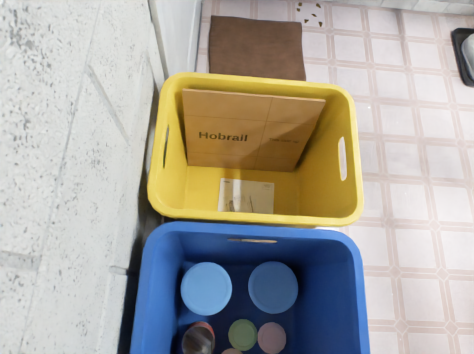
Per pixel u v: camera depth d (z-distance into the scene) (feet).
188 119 2.534
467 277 4.659
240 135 2.696
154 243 1.837
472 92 5.776
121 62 1.501
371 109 5.488
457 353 4.308
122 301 1.760
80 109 1.093
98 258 1.359
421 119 5.500
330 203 2.401
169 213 1.900
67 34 0.965
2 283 0.728
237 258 2.614
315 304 2.353
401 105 5.564
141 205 2.098
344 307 1.942
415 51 5.989
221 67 5.497
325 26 6.020
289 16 6.033
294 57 5.682
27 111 0.790
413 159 5.232
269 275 2.497
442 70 5.890
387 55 5.906
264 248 2.221
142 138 2.006
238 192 3.089
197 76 2.229
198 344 2.627
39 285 0.902
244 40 5.743
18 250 0.789
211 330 2.440
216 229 1.891
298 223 1.946
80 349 1.217
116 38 1.407
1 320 0.732
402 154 5.247
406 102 5.593
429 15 6.321
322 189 2.572
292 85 2.266
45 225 0.911
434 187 5.095
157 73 2.326
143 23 1.852
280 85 2.269
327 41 5.904
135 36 1.705
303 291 2.603
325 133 2.612
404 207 4.944
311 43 5.859
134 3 1.643
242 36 5.766
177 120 2.548
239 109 2.418
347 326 1.887
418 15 6.298
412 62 5.897
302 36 5.897
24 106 0.776
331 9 6.173
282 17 6.011
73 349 1.152
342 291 1.985
